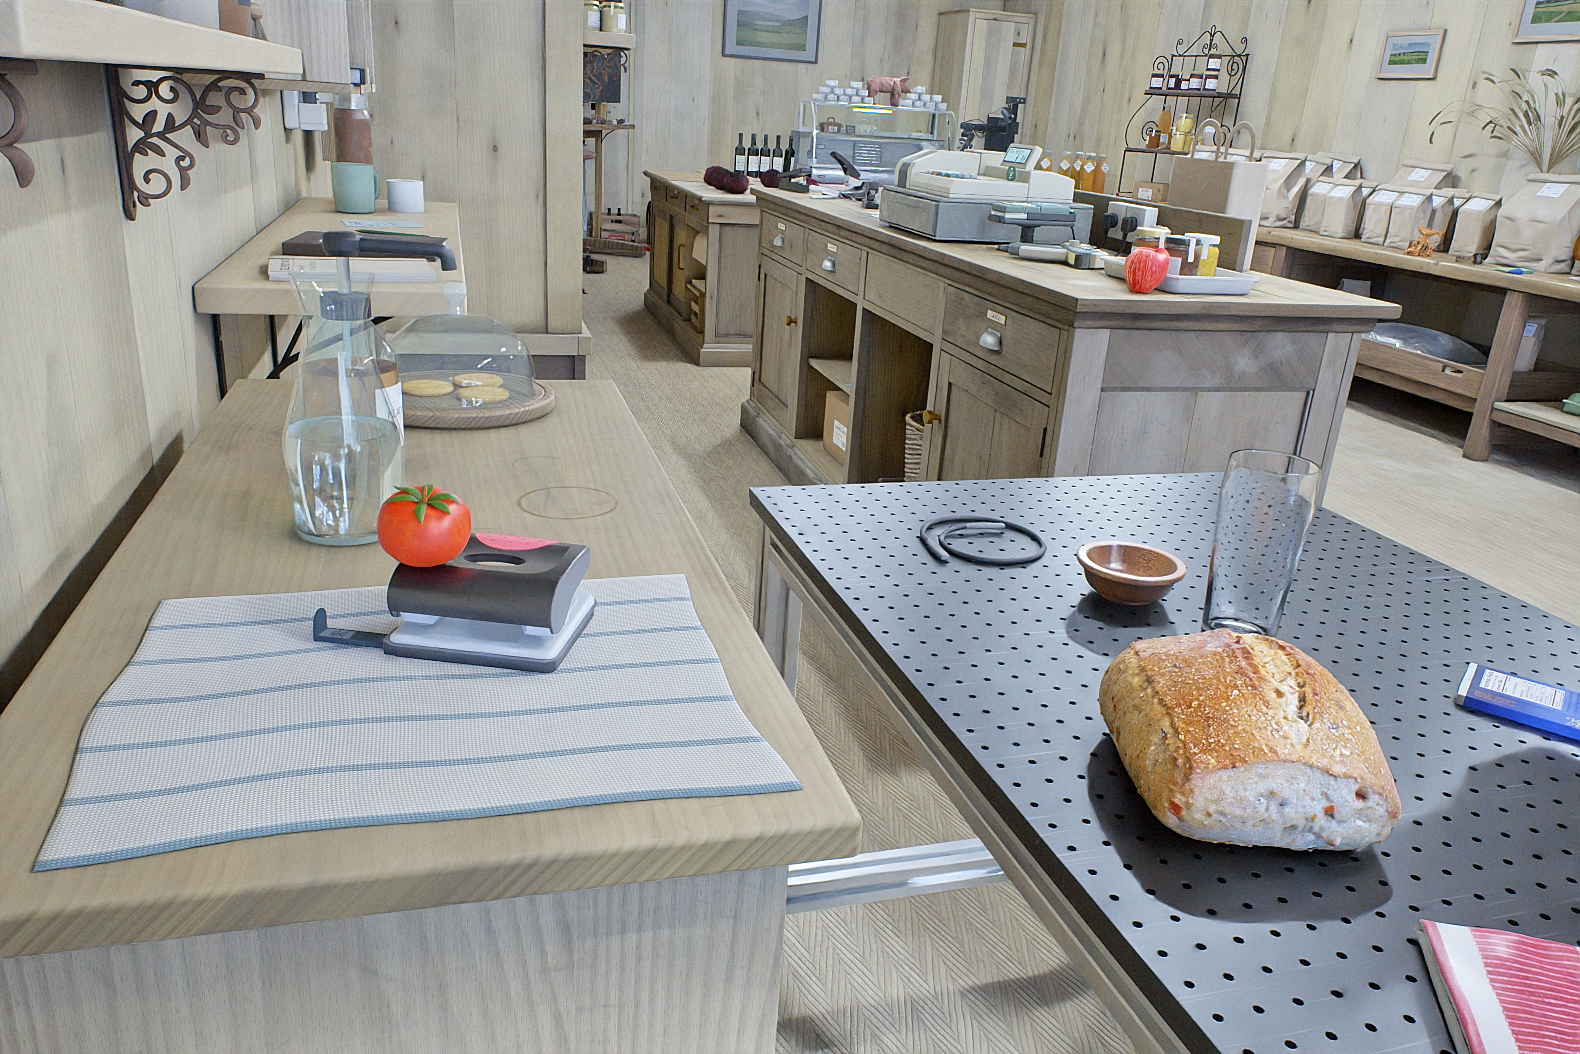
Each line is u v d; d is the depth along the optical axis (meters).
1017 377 2.392
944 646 1.010
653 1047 0.656
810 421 3.988
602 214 10.018
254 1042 0.583
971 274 2.549
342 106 2.407
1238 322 2.233
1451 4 5.799
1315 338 2.313
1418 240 5.157
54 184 0.952
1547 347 5.355
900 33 10.249
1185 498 1.470
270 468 1.070
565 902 0.605
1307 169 6.364
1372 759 0.739
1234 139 7.431
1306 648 1.058
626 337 6.155
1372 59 6.304
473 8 4.225
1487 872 0.745
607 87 8.950
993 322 2.483
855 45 10.179
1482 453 4.856
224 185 1.675
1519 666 1.052
